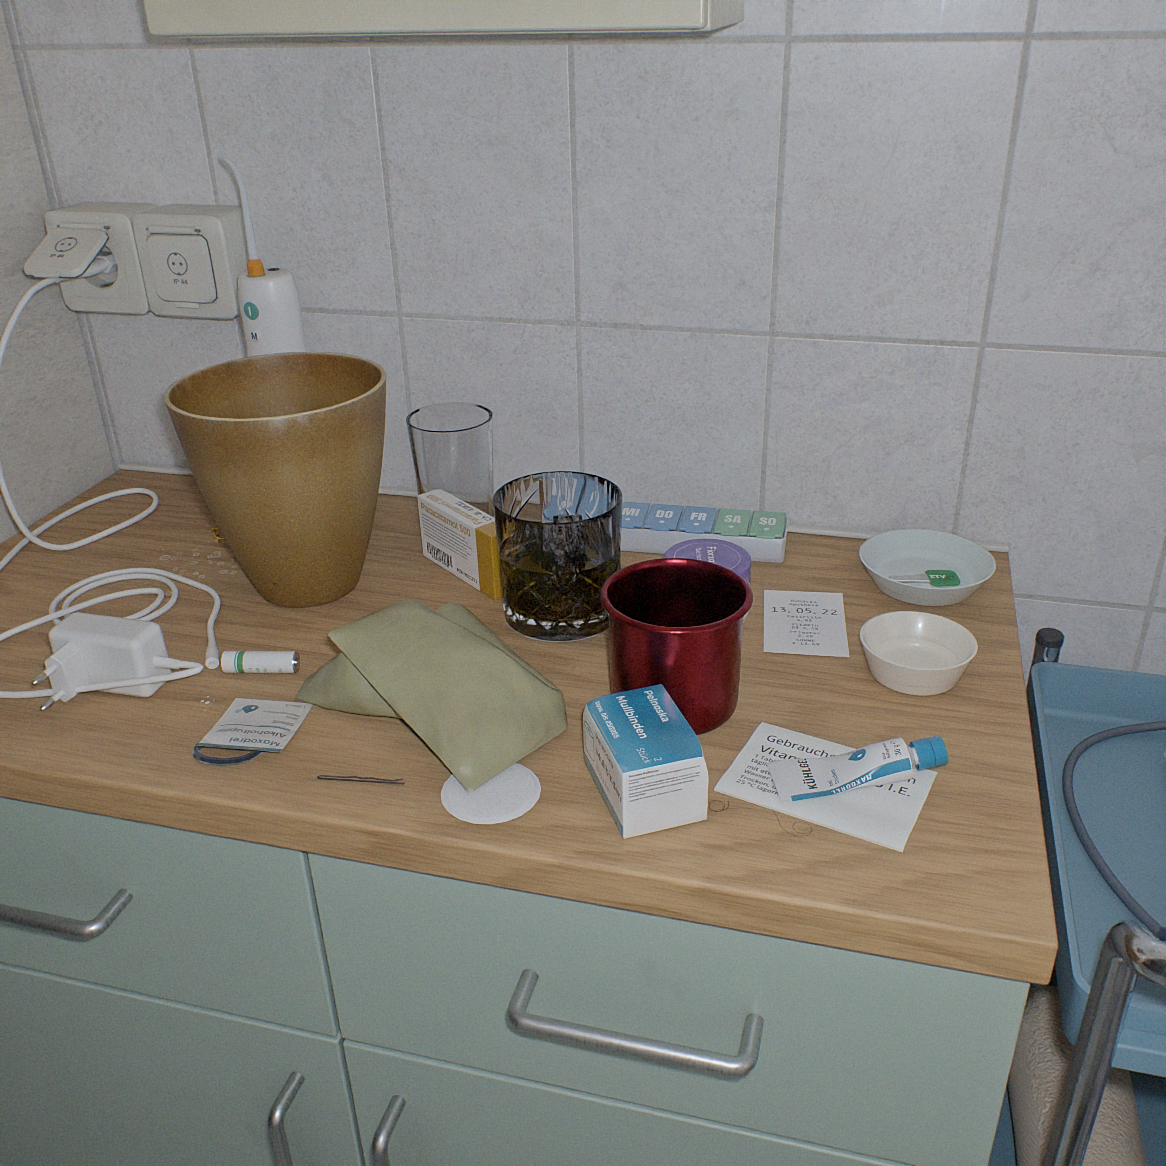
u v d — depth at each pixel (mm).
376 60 831
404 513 955
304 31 686
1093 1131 807
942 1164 623
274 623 796
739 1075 579
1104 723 871
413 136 850
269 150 885
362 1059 719
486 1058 685
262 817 621
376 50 827
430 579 849
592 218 843
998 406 830
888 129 762
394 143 856
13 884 729
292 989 703
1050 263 775
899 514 889
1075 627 895
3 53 887
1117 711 869
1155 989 645
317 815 612
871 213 790
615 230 843
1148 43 701
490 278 887
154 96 889
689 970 603
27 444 957
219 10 693
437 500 848
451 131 840
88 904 718
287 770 647
